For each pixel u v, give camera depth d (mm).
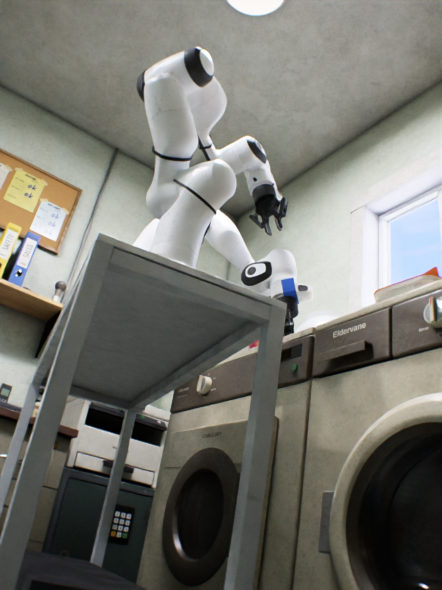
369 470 928
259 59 2416
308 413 1183
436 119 2268
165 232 1120
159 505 1483
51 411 709
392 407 980
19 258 2303
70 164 2915
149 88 1182
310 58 2365
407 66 2309
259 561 1085
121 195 3068
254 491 801
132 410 1758
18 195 2636
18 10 2327
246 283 1598
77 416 2089
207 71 1231
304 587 969
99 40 2439
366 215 2433
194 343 1191
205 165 1162
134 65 2553
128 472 2108
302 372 1240
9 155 2668
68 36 2437
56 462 1803
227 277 3369
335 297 2374
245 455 844
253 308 937
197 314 1046
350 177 2661
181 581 1238
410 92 2438
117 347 1299
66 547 1836
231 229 1728
